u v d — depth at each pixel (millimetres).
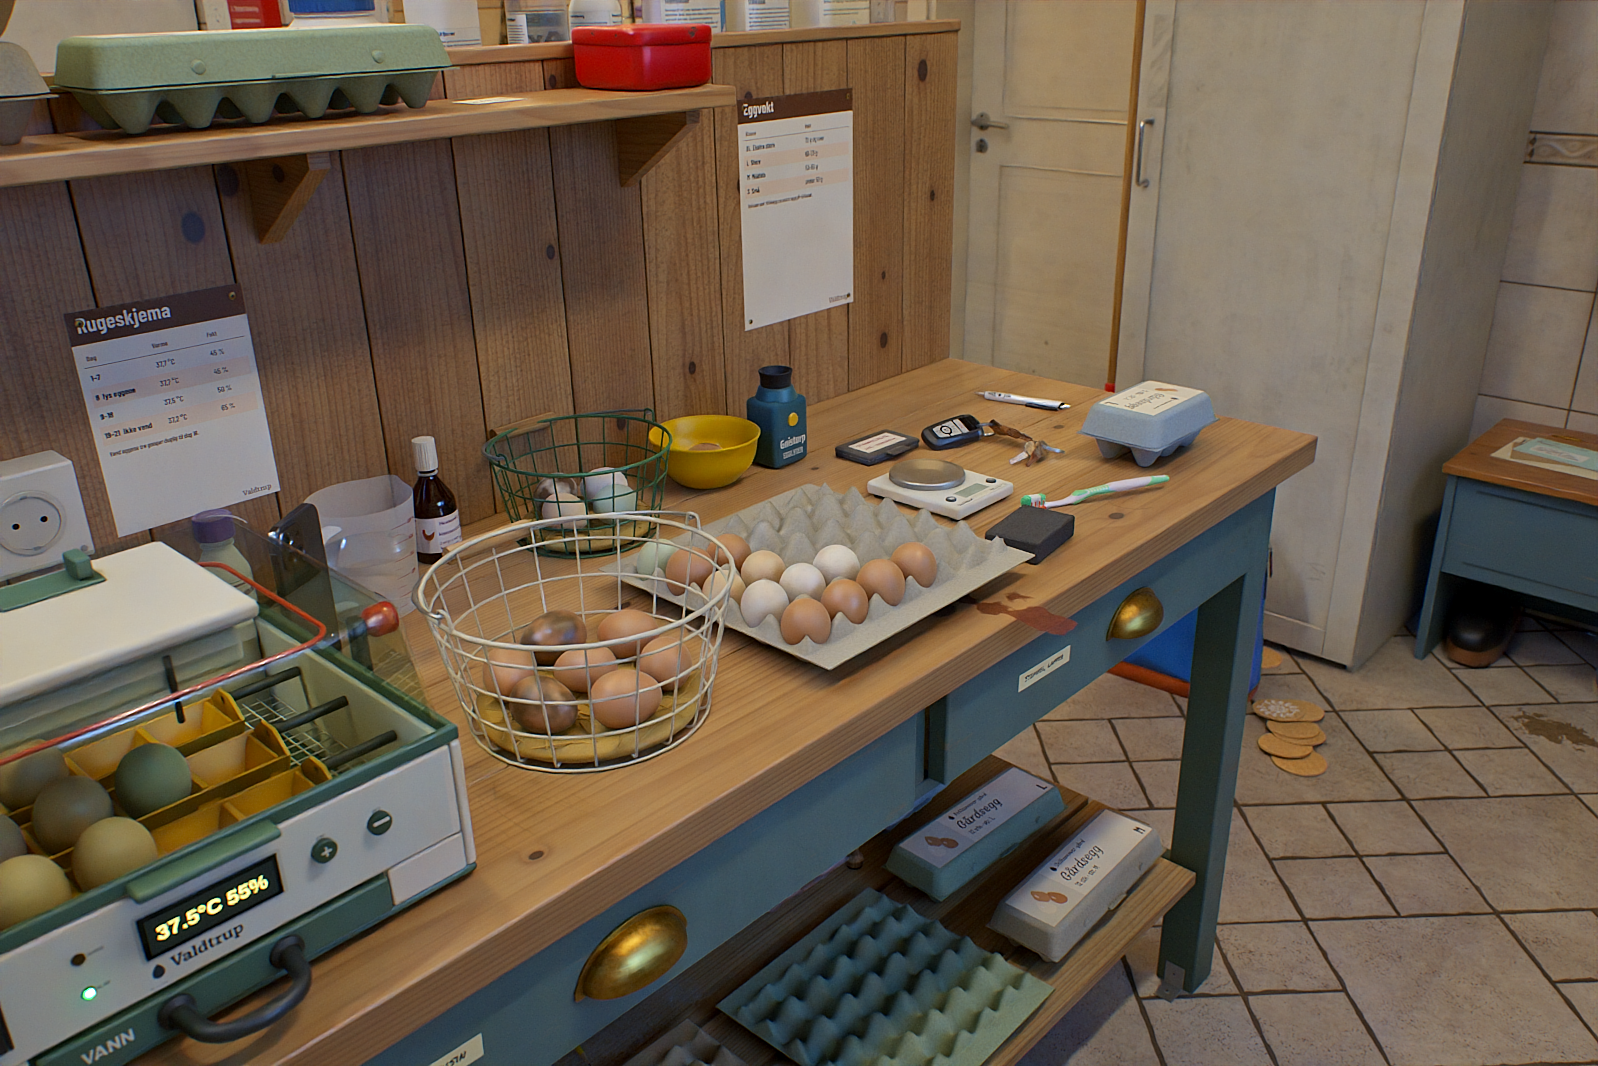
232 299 1157
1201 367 2805
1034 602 1210
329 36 1047
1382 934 2035
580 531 1343
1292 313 2631
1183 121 2666
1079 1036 1852
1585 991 1914
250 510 1224
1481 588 3043
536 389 1432
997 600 1215
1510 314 2851
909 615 1136
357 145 1063
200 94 990
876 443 1592
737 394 1668
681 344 1574
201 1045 722
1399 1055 1808
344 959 783
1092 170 3651
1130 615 1356
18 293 1033
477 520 1419
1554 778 2415
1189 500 1435
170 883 677
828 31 1614
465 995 798
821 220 1698
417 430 1334
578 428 1440
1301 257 2584
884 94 1726
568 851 877
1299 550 2777
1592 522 2518
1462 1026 1855
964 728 1188
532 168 1354
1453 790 2386
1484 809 2331
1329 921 2065
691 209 1530
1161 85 2668
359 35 1064
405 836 801
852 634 1105
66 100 1023
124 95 953
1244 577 1652
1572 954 1986
